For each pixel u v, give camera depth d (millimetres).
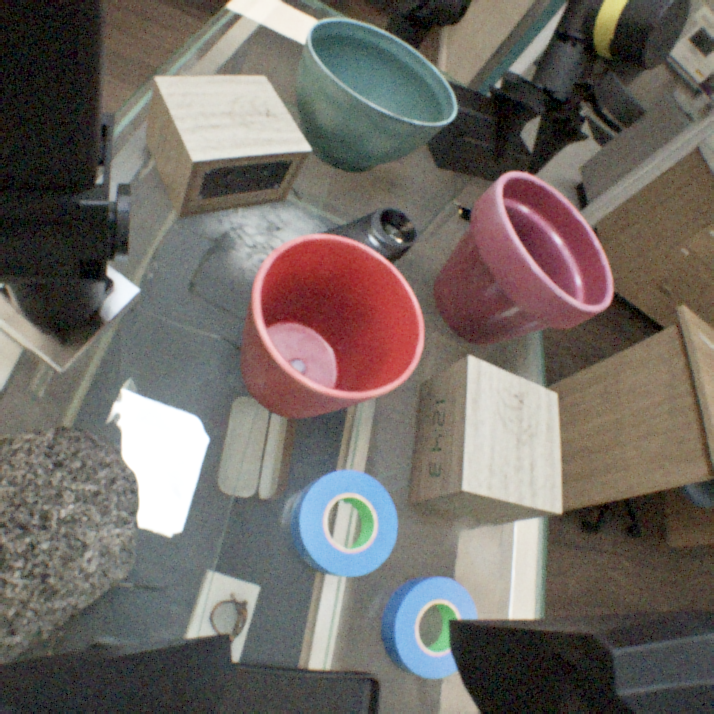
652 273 2272
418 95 462
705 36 3578
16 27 96
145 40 1740
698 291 2301
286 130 349
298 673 234
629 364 1452
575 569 1598
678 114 2283
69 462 183
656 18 331
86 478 188
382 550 289
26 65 103
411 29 577
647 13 335
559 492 320
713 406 1117
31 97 111
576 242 411
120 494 203
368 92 480
